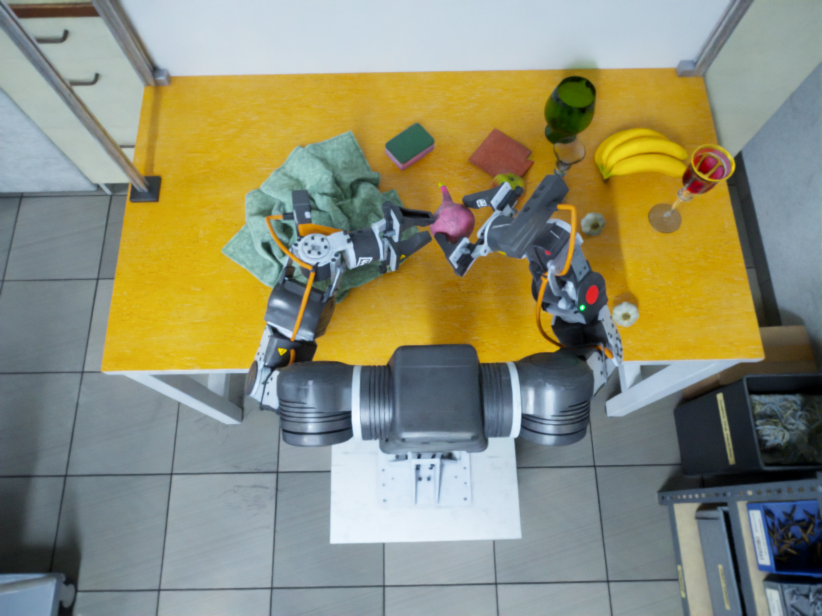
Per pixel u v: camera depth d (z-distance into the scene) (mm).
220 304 1195
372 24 1245
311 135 1325
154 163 1302
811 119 1800
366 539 1371
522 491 1858
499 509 1392
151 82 1354
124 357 1160
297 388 722
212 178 1289
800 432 1623
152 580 1776
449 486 1399
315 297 913
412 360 717
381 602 1756
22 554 1799
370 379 740
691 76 1371
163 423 1927
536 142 1318
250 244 1234
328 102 1353
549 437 739
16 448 1902
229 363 1156
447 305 1194
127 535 1817
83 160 1956
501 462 1427
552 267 802
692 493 1626
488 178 1289
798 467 1434
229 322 1183
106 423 1928
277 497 1853
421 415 696
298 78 1375
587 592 1764
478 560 1794
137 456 1893
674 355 1160
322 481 1868
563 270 795
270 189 1250
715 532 1620
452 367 714
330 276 932
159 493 1857
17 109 1720
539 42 1302
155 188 1268
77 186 2122
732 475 1873
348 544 1808
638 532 1818
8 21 825
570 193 1277
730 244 1237
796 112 1868
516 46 1312
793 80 1649
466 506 1394
